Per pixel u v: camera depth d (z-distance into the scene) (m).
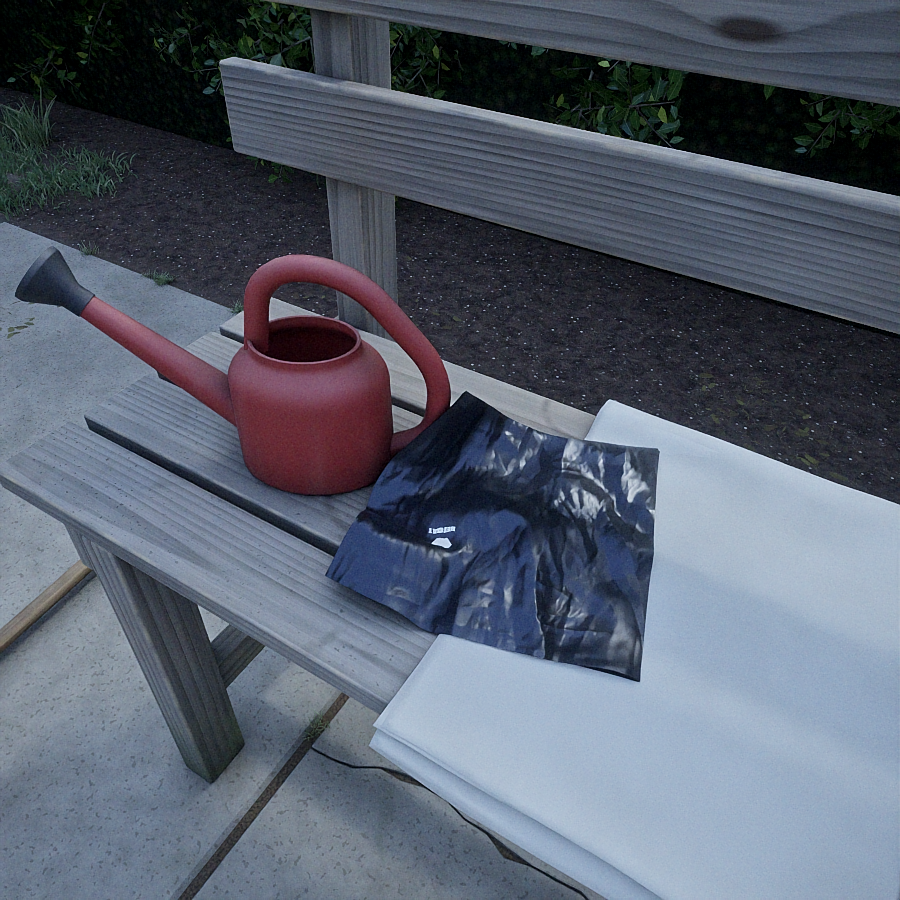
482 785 0.441
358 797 0.883
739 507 0.616
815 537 0.592
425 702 0.481
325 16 0.631
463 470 0.645
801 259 0.517
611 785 0.443
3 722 0.945
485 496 0.602
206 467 0.649
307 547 0.583
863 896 0.396
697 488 0.633
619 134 1.459
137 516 0.604
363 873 0.821
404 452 0.610
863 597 0.550
